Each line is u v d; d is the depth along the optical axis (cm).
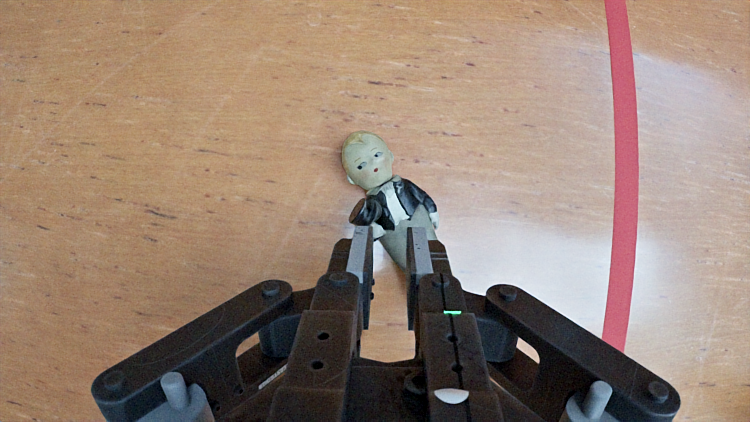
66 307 20.5
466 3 21.8
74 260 20.7
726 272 21.1
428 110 21.4
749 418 20.5
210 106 21.3
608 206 21.2
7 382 20.1
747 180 21.5
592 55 21.8
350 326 8.7
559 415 8.7
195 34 21.6
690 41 22.0
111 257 20.7
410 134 21.3
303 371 7.4
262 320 10.0
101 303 20.6
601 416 7.3
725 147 21.6
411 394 7.4
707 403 20.6
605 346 8.4
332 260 13.5
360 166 19.0
